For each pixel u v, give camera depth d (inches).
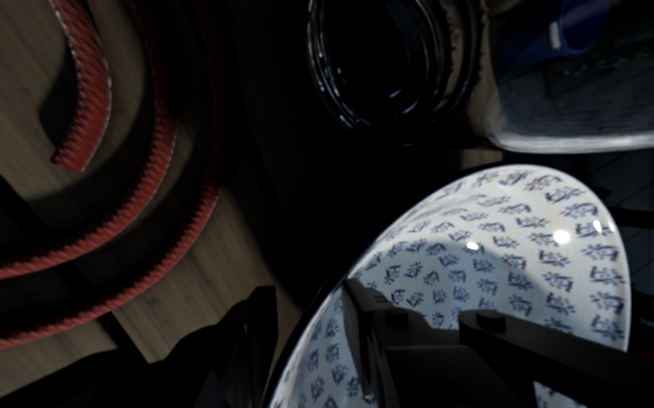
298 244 5.70
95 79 3.74
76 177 4.08
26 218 4.11
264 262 5.45
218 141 4.45
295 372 3.32
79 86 3.72
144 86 4.22
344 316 3.67
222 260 5.11
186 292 4.95
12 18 3.64
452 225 5.83
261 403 2.70
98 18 3.92
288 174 5.35
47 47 3.78
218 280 5.14
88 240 3.98
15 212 4.00
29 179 3.91
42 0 3.71
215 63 4.25
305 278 6.82
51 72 3.82
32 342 4.23
